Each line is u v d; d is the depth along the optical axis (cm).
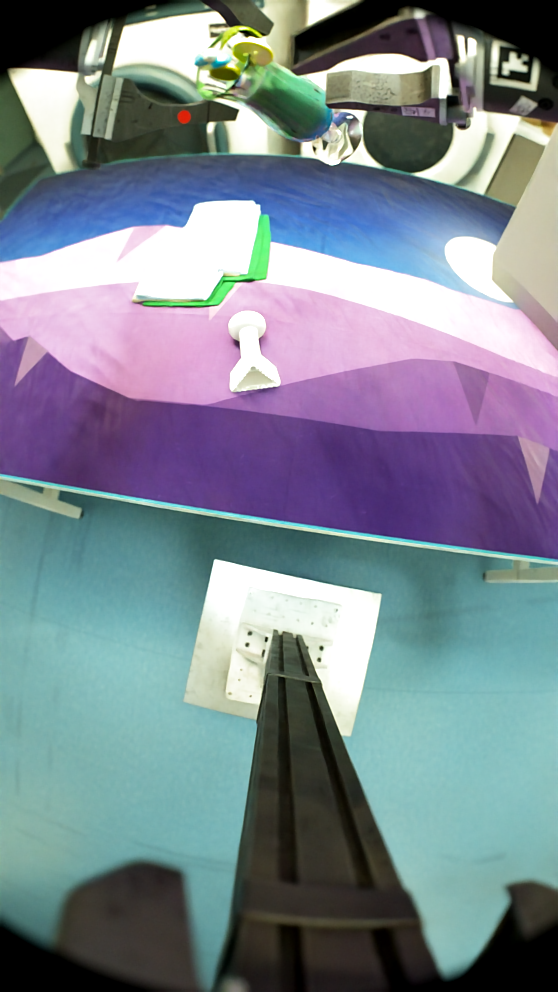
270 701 26.0
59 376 41.7
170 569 113.8
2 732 96.5
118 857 85.9
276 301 44.5
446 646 107.7
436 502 37.7
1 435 39.7
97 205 52.4
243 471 38.5
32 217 53.0
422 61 8.4
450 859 85.9
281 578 67.6
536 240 34.1
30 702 100.5
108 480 38.1
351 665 63.5
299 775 15.3
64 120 52.2
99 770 95.5
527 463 39.1
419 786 95.2
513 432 40.1
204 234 45.2
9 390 41.4
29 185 183.5
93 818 90.0
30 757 94.9
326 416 40.1
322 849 9.6
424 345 43.0
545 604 110.5
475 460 39.0
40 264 48.2
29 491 86.5
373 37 7.2
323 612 65.1
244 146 64.6
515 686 103.3
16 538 115.4
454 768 96.5
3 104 147.5
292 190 52.2
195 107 13.2
